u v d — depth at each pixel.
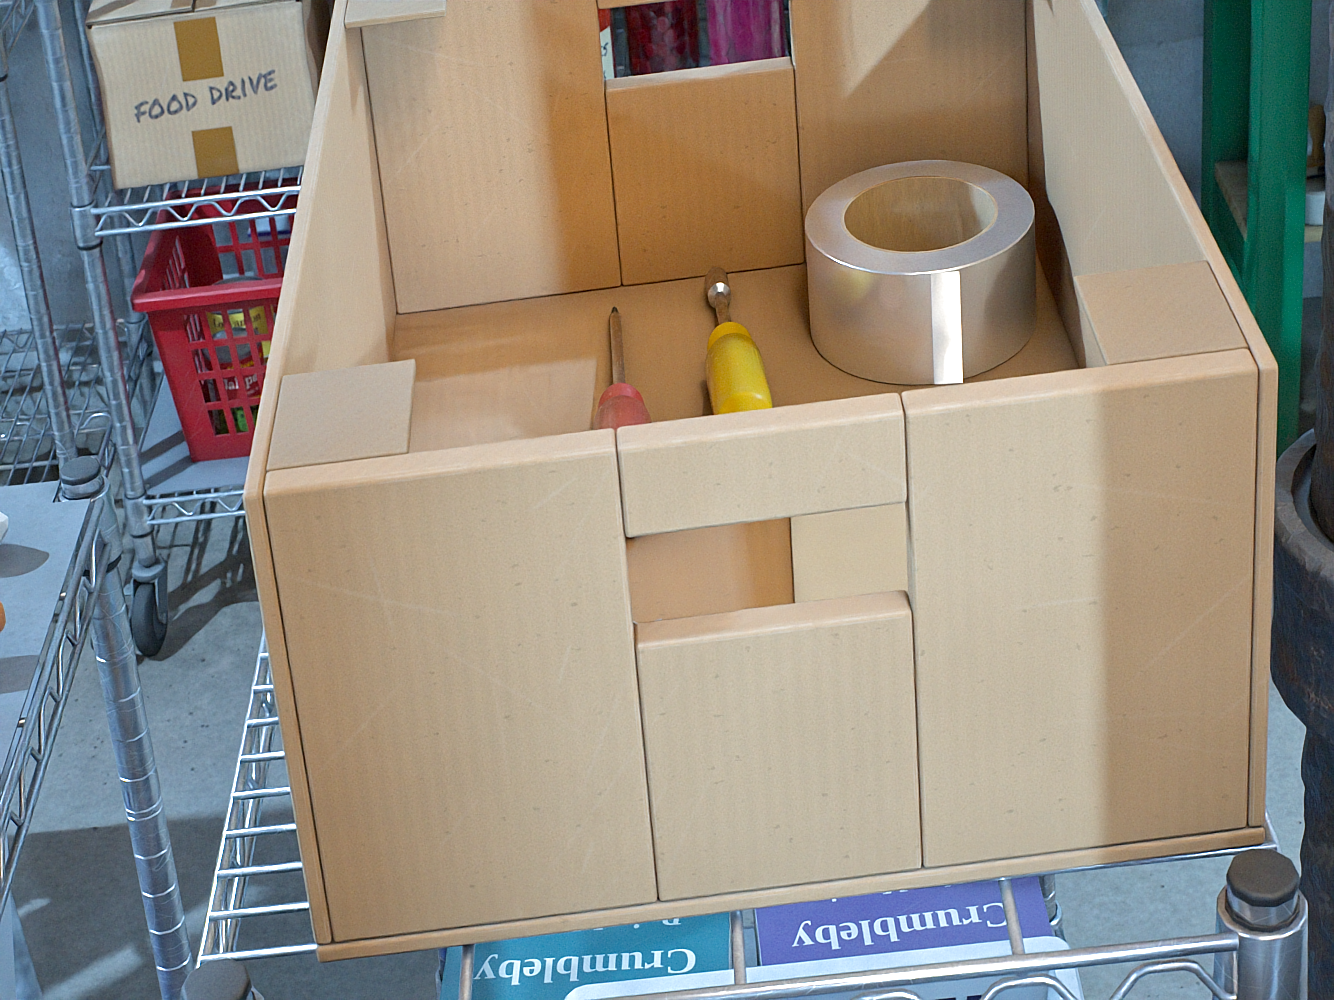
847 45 1.255
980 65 1.263
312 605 0.844
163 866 1.618
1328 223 1.007
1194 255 0.912
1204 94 3.221
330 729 0.865
